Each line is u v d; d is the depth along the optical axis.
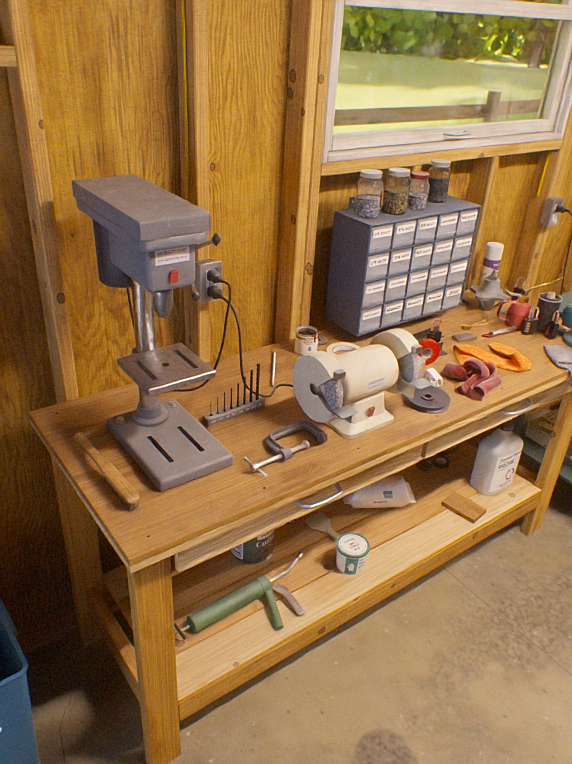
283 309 2.117
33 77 1.348
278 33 1.725
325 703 1.976
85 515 1.855
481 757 1.860
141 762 1.794
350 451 1.608
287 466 1.541
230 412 1.691
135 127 1.610
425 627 2.242
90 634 2.086
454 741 1.897
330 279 2.098
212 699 1.785
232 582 2.047
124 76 1.541
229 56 1.673
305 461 1.562
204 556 1.476
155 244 1.226
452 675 2.085
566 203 2.915
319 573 2.100
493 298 2.357
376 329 2.109
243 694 1.987
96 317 1.778
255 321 2.128
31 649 2.061
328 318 2.161
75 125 1.524
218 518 1.374
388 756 1.847
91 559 1.944
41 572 2.062
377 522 2.324
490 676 2.090
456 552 2.315
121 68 1.529
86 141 1.555
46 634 2.085
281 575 2.042
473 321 2.331
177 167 1.724
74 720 1.886
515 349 2.154
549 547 2.616
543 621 2.293
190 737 1.862
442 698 2.013
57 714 1.899
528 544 2.624
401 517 2.354
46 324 1.682
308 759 1.827
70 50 1.448
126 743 1.837
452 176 2.384
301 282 2.050
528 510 2.544
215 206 1.846
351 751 1.854
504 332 2.246
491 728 1.938
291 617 1.943
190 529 1.341
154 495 1.425
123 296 1.799
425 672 2.089
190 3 1.483
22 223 1.552
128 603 1.954
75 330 1.758
